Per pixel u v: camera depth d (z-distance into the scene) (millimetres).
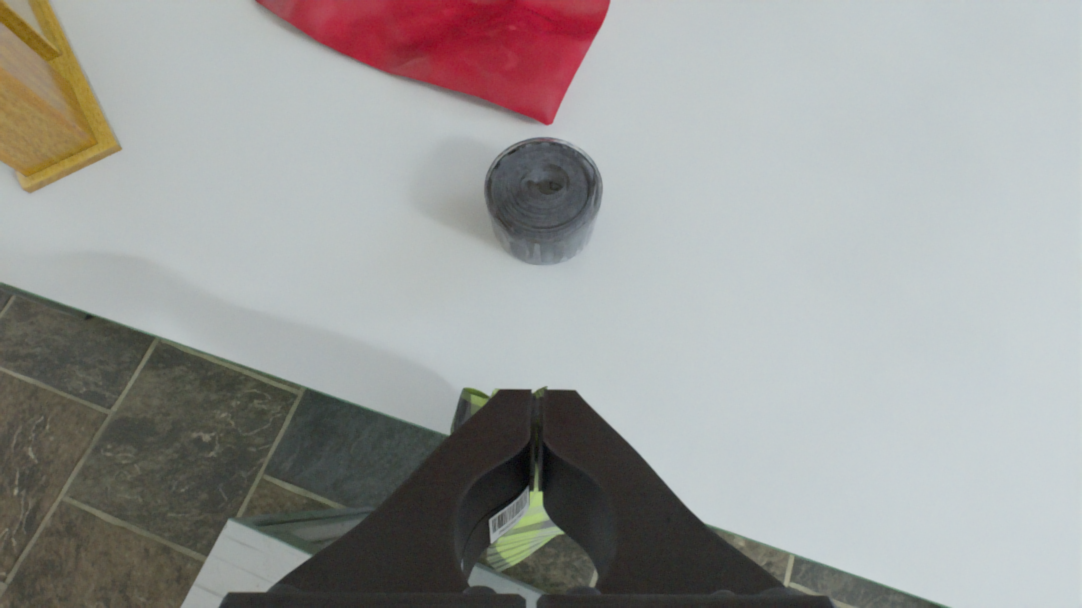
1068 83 356
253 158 330
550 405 136
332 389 287
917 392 291
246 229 316
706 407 287
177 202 321
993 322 304
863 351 298
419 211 321
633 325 301
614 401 287
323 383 288
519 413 133
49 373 1053
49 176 319
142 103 342
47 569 947
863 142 340
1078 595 261
